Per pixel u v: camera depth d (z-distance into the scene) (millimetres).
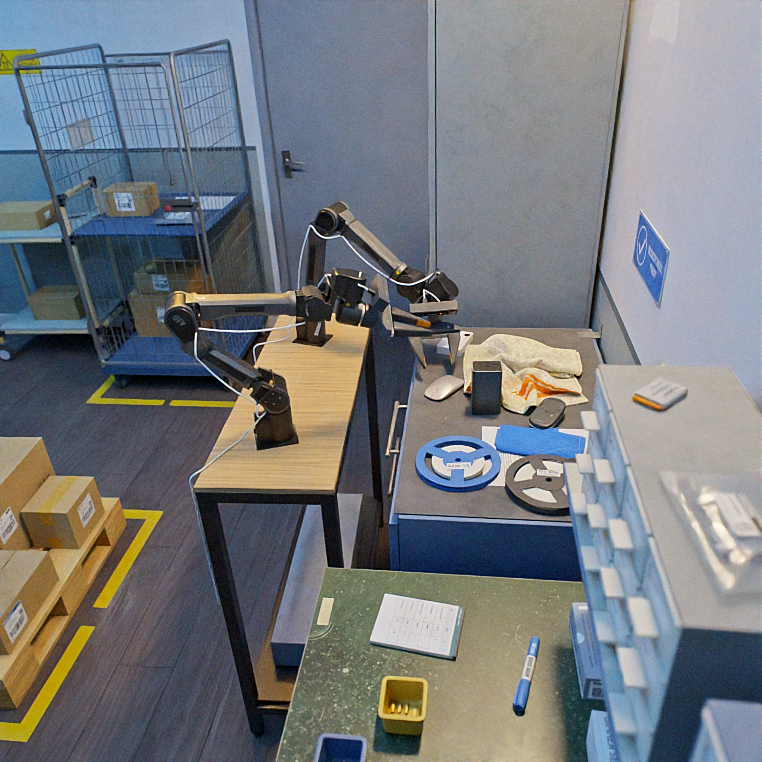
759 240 879
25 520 2369
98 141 3786
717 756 455
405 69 3415
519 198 1838
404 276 1783
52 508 2355
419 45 3353
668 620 568
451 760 980
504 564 1323
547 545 1285
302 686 1093
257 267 4058
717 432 757
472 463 1405
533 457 1406
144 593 2412
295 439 1599
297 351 1999
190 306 1389
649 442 746
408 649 1140
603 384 864
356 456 3056
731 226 973
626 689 710
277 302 1427
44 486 2464
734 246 960
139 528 2708
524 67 1676
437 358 1832
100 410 3498
